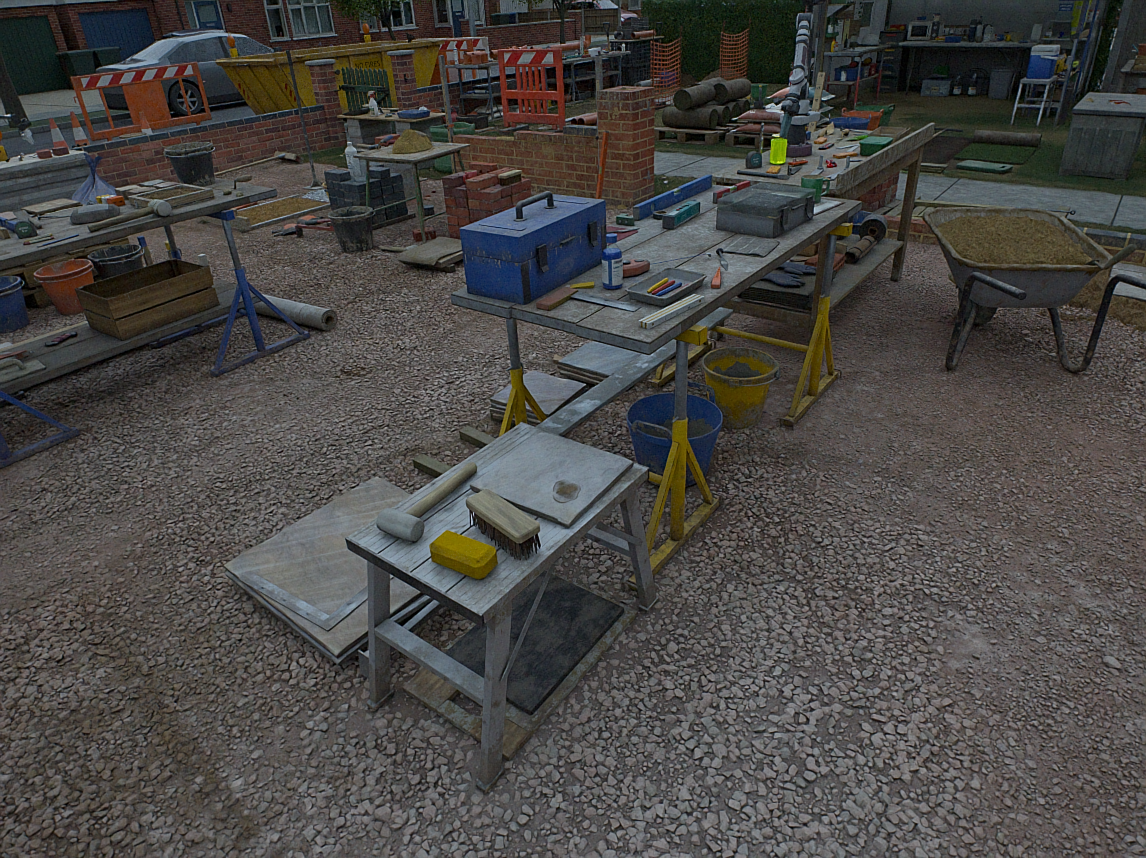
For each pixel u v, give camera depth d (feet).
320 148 30.324
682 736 5.639
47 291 14.368
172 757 5.694
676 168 23.577
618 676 6.201
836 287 11.568
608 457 5.969
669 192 9.290
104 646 6.741
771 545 7.549
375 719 5.925
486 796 5.296
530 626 6.543
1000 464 8.556
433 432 9.836
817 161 11.147
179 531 8.217
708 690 6.019
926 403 9.857
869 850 4.824
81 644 6.785
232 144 27.356
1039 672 5.971
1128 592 6.669
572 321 6.233
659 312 6.162
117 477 9.304
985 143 24.578
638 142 18.891
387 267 16.164
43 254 9.310
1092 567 6.985
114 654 6.628
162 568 7.689
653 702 5.941
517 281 6.527
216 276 16.330
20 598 7.374
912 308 12.729
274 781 5.485
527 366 11.467
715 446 9.203
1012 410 9.599
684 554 7.464
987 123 28.238
